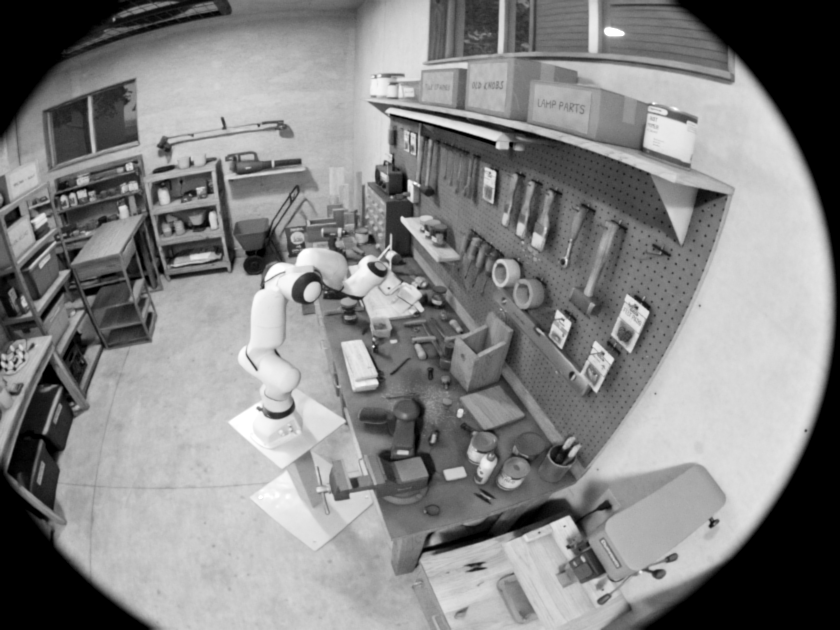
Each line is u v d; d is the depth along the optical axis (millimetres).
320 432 1422
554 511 1296
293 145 3893
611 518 568
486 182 1442
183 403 2445
